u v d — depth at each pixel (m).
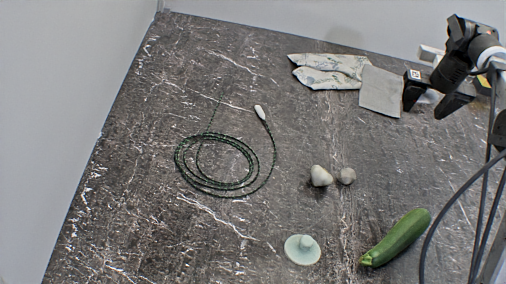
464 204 1.007
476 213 0.992
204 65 1.210
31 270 0.618
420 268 0.593
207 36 1.326
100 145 0.922
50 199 0.674
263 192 0.917
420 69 1.450
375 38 1.434
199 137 0.999
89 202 0.811
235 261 0.784
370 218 0.920
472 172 1.102
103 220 0.789
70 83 0.679
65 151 0.718
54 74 0.597
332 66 1.287
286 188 0.937
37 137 0.575
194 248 0.787
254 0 1.372
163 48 1.235
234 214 0.861
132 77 1.112
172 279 0.733
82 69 0.729
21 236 0.563
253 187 0.922
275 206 0.896
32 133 0.554
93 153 0.901
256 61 1.275
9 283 0.531
